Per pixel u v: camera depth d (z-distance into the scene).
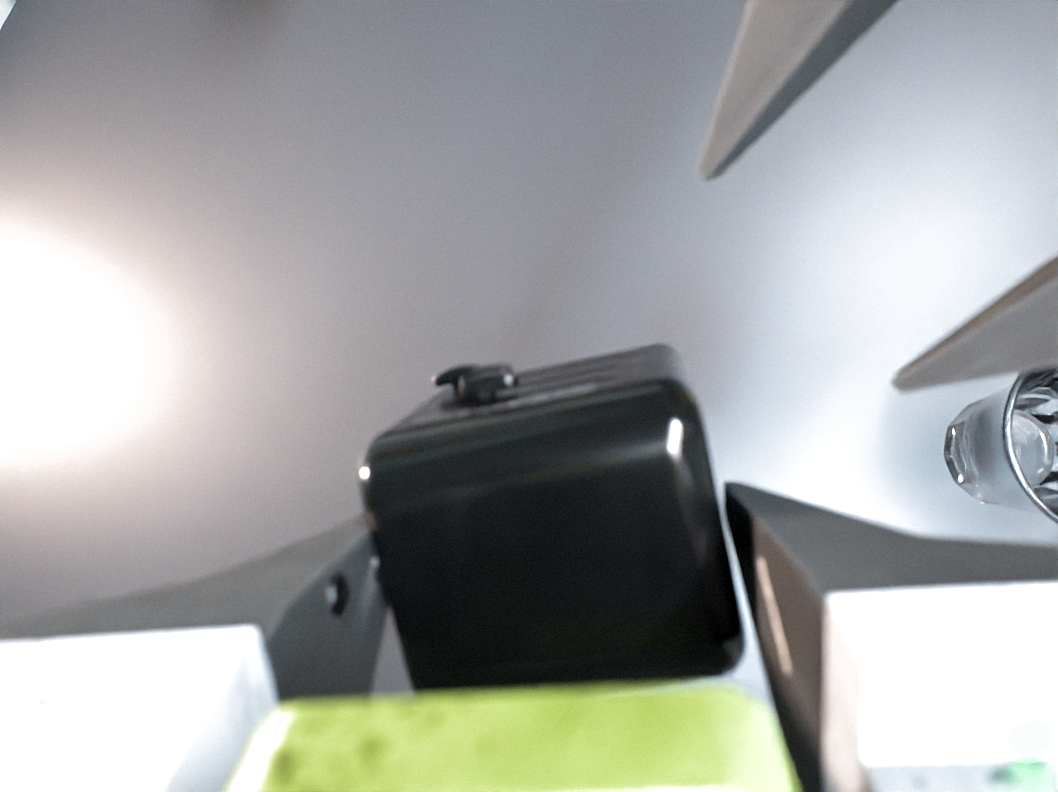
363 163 0.450
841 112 0.418
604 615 0.121
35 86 0.483
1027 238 0.398
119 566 0.440
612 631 0.121
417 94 0.450
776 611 0.104
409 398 0.430
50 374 0.459
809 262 0.410
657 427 0.115
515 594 0.123
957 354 0.117
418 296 0.436
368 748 0.050
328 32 0.462
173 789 0.067
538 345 0.424
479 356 0.427
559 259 0.428
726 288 0.414
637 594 0.120
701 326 0.414
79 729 0.073
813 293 0.408
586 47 0.440
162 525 0.439
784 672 0.103
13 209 0.475
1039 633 0.072
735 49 0.118
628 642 0.121
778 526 0.108
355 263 0.443
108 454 0.448
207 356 0.448
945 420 0.393
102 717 0.074
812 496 0.396
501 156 0.439
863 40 0.421
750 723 0.052
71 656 0.084
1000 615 0.074
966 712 0.071
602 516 0.118
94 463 0.449
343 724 0.053
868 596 0.079
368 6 0.461
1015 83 0.408
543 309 0.426
